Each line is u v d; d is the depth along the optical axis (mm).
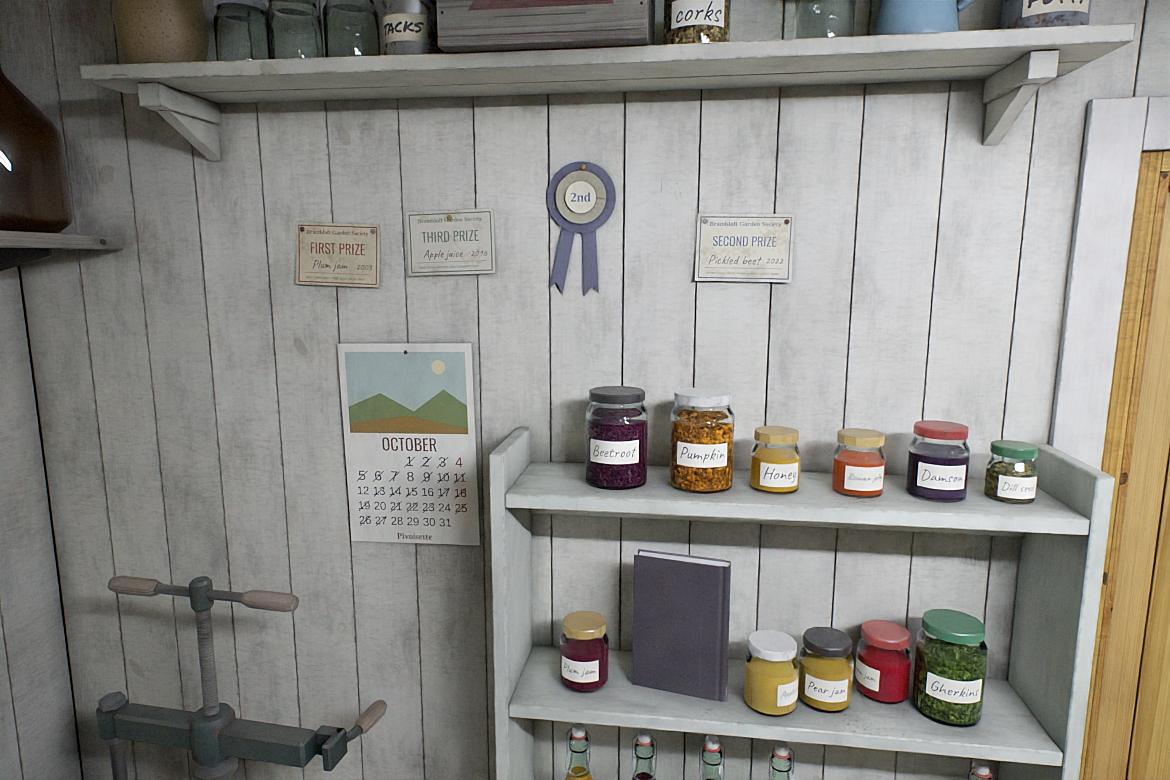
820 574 1242
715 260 1173
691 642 1154
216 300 1309
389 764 1420
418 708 1391
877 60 980
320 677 1409
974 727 1095
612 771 1357
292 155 1246
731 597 1270
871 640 1150
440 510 1310
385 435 1300
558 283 1215
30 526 1387
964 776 1266
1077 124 1078
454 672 1368
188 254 1301
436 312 1257
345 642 1389
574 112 1171
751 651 1124
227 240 1287
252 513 1370
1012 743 1060
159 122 1268
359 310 1275
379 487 1318
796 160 1138
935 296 1143
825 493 1092
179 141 1268
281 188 1258
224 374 1331
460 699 1376
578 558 1297
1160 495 1195
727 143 1147
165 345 1337
